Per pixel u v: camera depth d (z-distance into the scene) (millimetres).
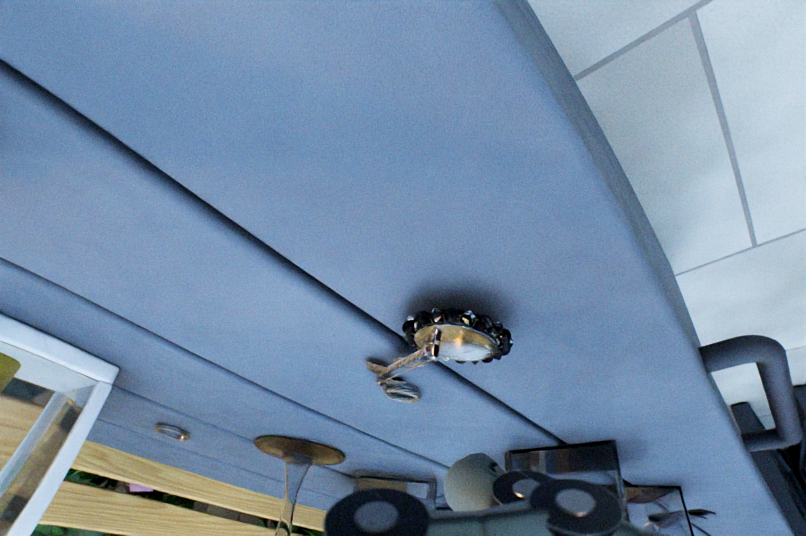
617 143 717
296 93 102
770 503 417
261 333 195
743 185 756
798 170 720
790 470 1838
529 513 55
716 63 592
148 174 128
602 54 602
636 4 544
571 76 587
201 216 140
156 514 513
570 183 117
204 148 116
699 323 1119
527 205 125
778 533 555
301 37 91
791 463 2063
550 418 251
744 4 531
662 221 845
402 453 329
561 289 154
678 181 765
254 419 294
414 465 353
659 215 834
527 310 165
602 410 239
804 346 1179
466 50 91
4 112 110
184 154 118
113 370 242
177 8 87
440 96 100
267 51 94
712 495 402
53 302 191
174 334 205
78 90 104
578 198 121
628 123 685
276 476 440
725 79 609
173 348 220
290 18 88
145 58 96
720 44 571
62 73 100
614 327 171
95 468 482
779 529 530
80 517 454
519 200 124
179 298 178
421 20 87
